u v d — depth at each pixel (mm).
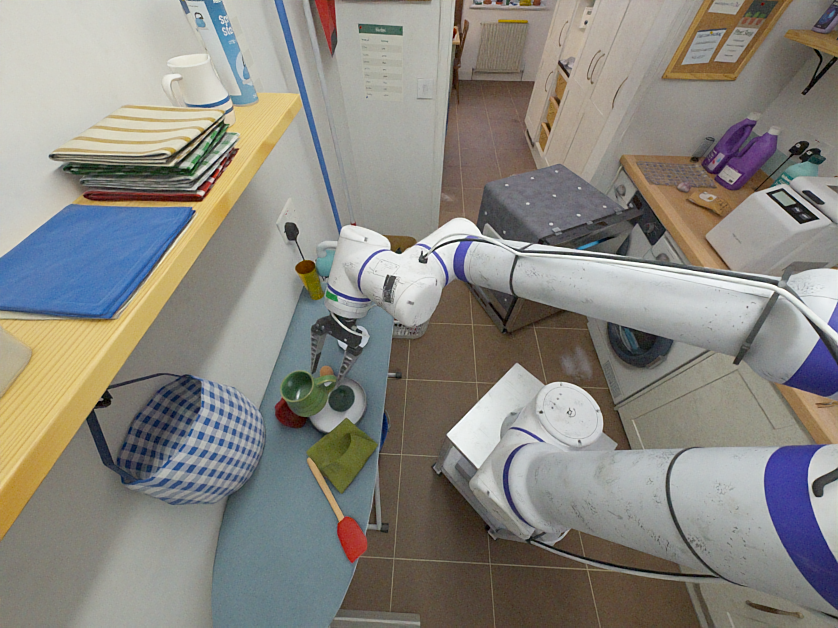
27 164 357
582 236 1394
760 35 1324
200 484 515
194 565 656
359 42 1411
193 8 481
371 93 1575
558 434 669
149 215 373
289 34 855
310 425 854
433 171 1892
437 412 1757
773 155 1511
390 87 1550
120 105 460
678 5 1266
